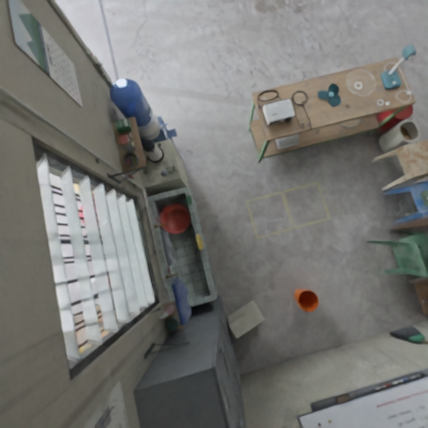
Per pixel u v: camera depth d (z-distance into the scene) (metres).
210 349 1.402
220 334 1.780
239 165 3.204
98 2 3.562
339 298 2.961
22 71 0.973
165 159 2.377
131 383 1.169
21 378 0.636
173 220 2.487
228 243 3.053
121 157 1.855
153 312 1.707
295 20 3.532
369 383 2.124
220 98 3.345
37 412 0.655
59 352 0.784
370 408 1.839
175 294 1.450
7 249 0.695
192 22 3.519
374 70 2.574
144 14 3.536
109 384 0.998
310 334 2.899
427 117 3.317
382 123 2.970
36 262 0.787
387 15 3.551
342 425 1.757
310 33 3.501
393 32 3.509
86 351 1.010
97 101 1.707
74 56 1.518
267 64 3.425
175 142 3.248
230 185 3.164
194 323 2.017
